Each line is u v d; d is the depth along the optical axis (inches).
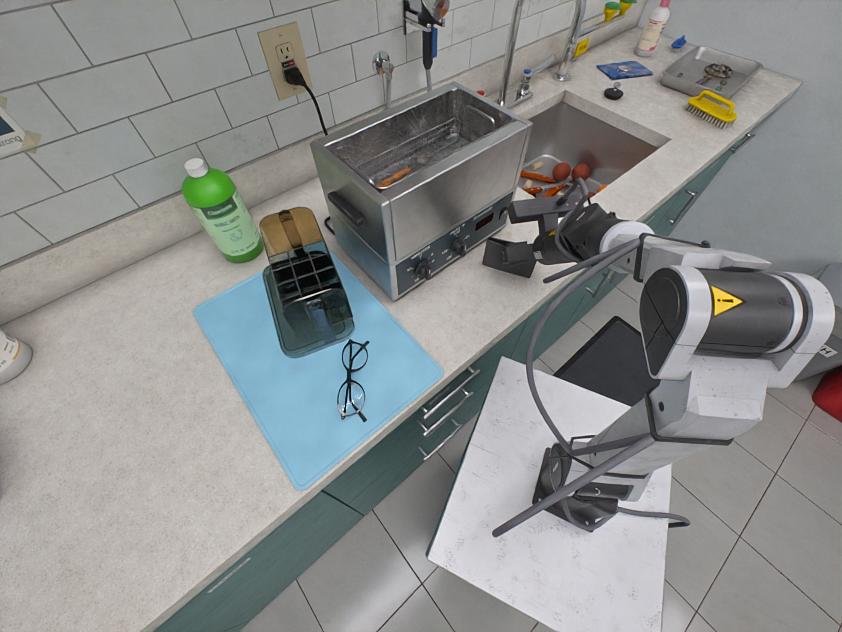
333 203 24.03
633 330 67.34
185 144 27.76
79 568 18.82
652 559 20.07
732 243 65.24
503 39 42.20
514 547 20.38
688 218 68.70
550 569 19.82
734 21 50.15
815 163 51.56
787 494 52.23
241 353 25.64
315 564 47.65
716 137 40.84
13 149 21.90
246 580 29.44
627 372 62.56
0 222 23.67
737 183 59.86
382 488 42.94
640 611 18.83
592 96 45.97
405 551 48.44
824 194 52.57
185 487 20.94
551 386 25.70
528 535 20.70
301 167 35.04
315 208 34.25
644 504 21.57
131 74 23.28
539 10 43.02
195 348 25.97
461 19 36.78
